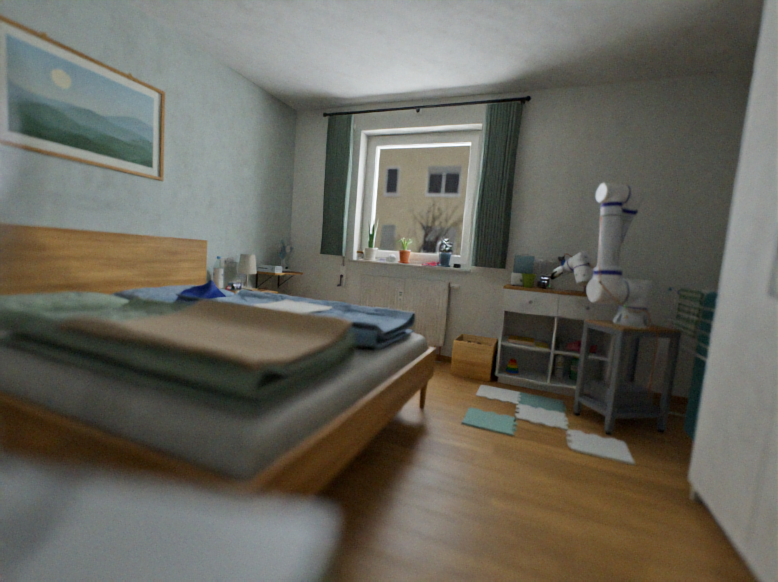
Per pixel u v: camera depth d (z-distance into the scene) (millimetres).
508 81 3036
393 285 3638
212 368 1070
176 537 296
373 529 1317
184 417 1021
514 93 3208
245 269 3355
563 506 1527
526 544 1302
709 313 1975
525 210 3231
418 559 1201
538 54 2619
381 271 3776
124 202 2495
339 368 1450
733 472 1310
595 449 2018
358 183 3826
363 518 1368
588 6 2107
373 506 1438
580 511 1503
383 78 3149
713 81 2702
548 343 3124
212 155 3099
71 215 2225
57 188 2147
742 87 2644
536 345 2947
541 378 3009
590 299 2346
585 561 1246
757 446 1195
